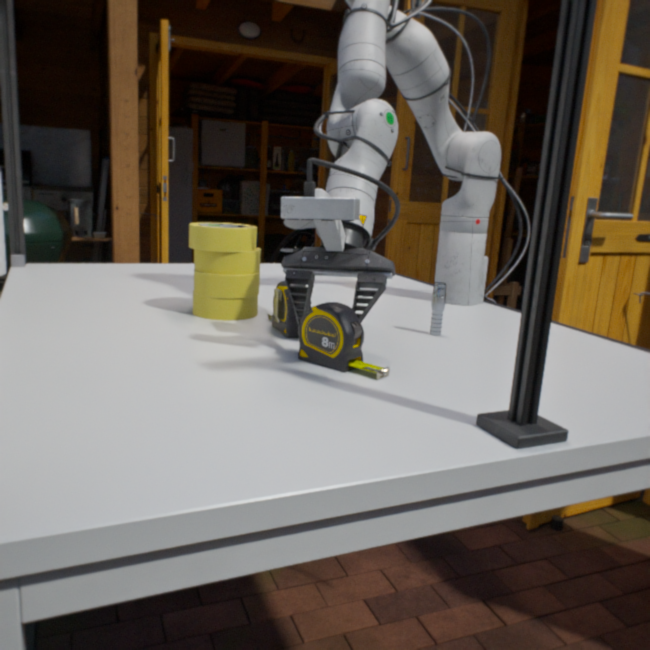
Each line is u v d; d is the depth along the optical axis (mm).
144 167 4504
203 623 1541
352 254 794
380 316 1061
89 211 4577
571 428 597
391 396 658
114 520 394
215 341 837
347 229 797
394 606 1644
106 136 5274
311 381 692
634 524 2134
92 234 4808
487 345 903
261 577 1731
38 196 5902
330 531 476
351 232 798
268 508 436
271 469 476
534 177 5483
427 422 591
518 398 570
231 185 6991
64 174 6525
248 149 7189
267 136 6715
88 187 6130
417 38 1016
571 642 1551
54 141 6419
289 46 4691
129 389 633
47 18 5772
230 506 423
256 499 431
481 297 1236
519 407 563
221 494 434
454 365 789
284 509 442
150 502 418
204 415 576
